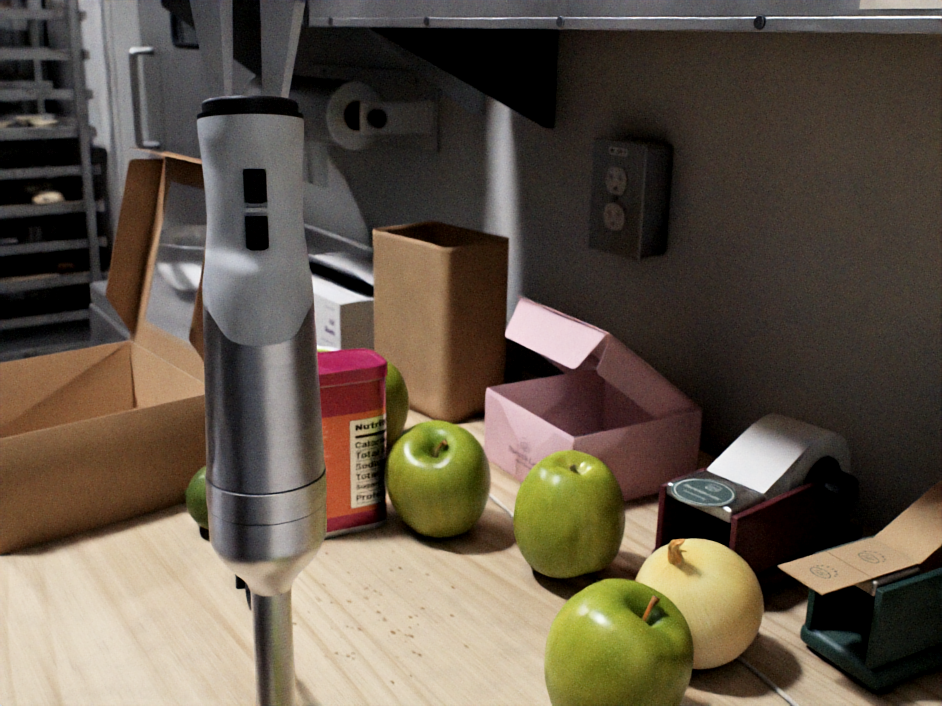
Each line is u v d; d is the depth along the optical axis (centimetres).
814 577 66.8
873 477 94.1
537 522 78.3
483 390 117.0
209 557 84.8
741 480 81.3
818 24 55.1
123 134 277.3
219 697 67.1
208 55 47.7
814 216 95.3
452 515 85.6
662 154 107.9
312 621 75.9
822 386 97.4
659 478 98.0
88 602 77.9
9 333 304.9
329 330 136.3
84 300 340.2
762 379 103.4
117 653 71.6
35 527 85.9
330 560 84.7
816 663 72.0
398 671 70.2
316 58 174.6
